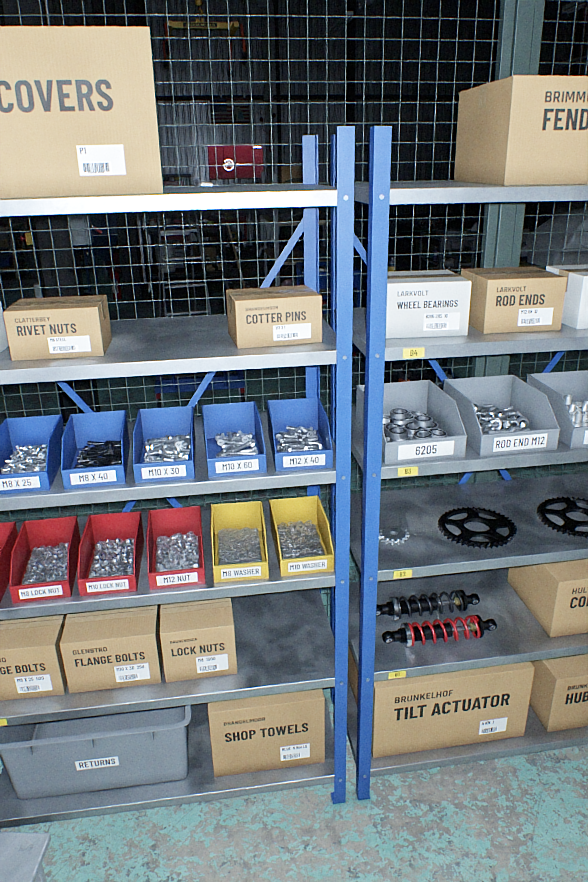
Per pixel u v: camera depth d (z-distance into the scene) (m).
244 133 14.906
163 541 1.836
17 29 1.199
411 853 1.884
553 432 1.679
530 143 1.438
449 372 5.797
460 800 2.040
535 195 1.427
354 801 2.046
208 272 10.059
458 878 1.813
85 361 1.444
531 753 2.198
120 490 1.539
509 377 1.899
